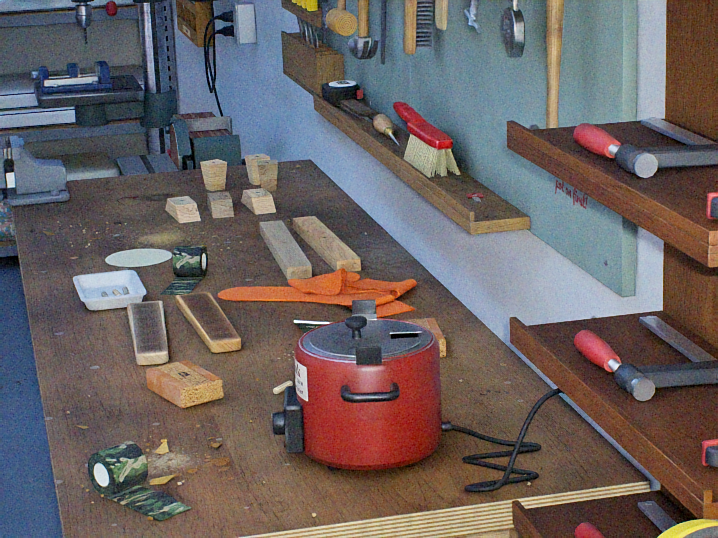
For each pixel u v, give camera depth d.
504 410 2.240
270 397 2.325
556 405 2.250
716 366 1.619
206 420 2.248
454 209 2.331
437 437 2.073
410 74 2.830
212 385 2.309
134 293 2.827
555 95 1.996
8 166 6.592
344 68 3.330
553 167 1.624
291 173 3.725
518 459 2.073
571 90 2.070
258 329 2.628
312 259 3.018
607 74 1.947
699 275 1.750
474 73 2.466
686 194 1.456
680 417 1.538
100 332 2.646
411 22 2.605
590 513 1.862
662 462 1.427
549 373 1.700
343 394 1.969
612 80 1.933
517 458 2.076
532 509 1.879
